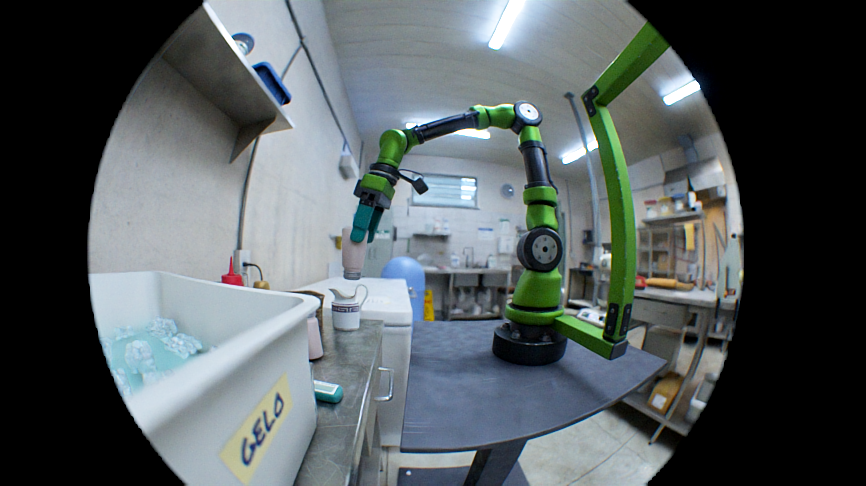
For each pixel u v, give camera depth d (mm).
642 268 2161
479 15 858
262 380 103
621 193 185
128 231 142
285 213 1167
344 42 1191
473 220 3897
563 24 635
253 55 442
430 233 3598
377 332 605
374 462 573
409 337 858
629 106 1167
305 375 183
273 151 916
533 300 370
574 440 661
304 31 702
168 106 167
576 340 267
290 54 711
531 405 216
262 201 899
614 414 695
